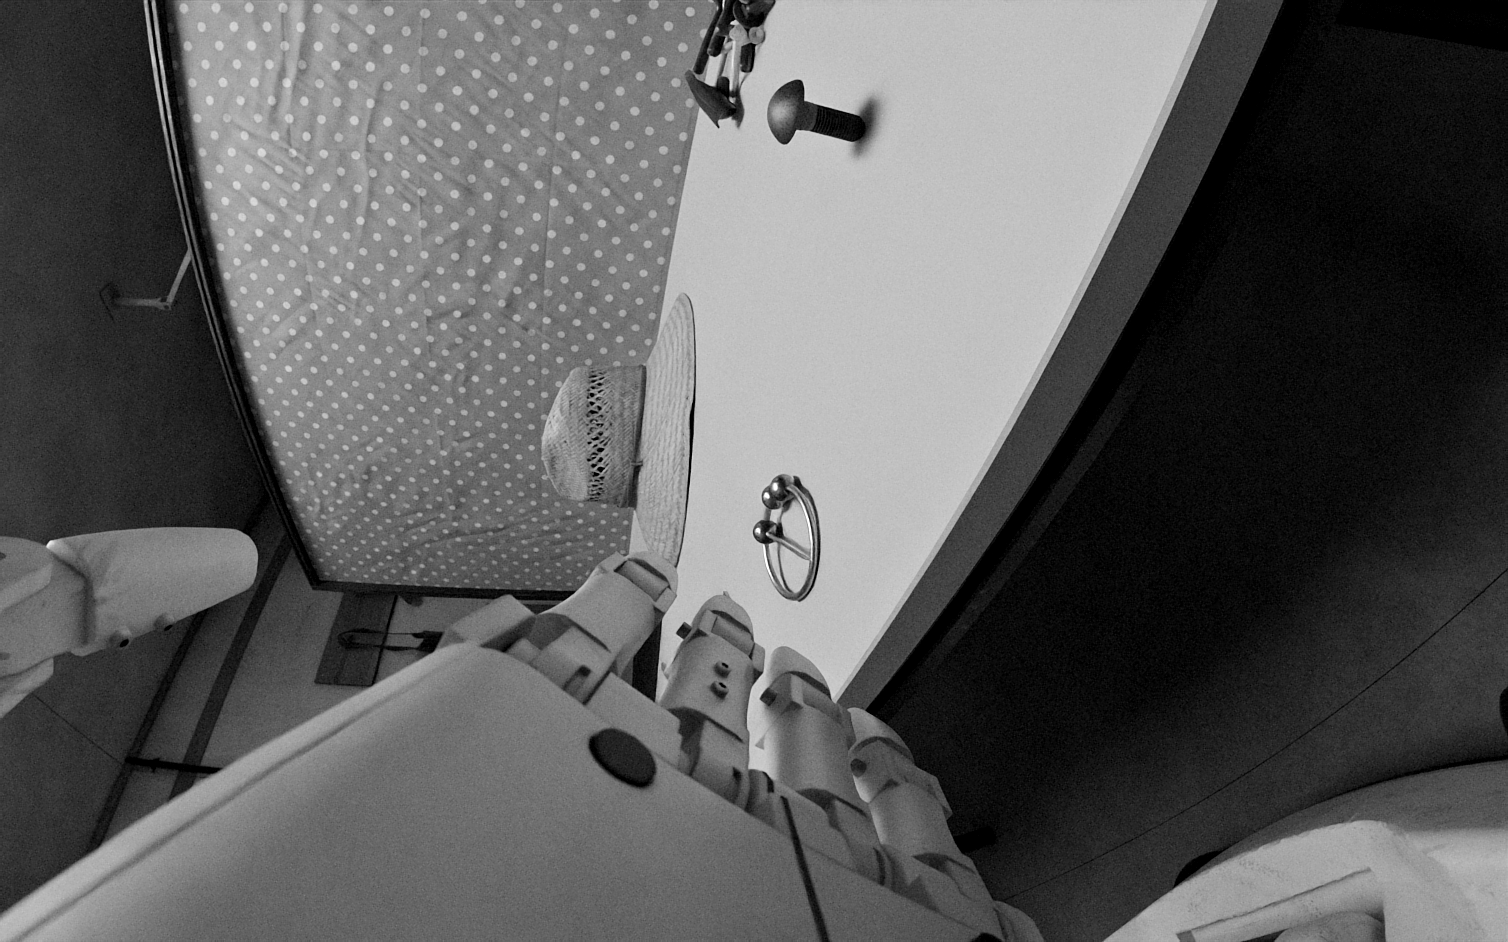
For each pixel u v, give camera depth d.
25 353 0.770
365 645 1.603
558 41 0.643
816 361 0.290
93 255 0.935
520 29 0.620
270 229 0.680
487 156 0.717
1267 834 0.359
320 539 1.079
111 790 0.942
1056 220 0.135
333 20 0.539
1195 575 0.718
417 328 0.854
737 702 0.075
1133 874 0.715
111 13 0.790
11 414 0.744
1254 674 0.606
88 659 0.945
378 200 0.709
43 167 0.734
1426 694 0.399
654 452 0.649
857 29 0.253
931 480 0.188
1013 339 0.152
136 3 0.851
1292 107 0.112
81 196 0.860
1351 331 0.513
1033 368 0.144
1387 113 0.438
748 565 0.385
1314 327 0.560
